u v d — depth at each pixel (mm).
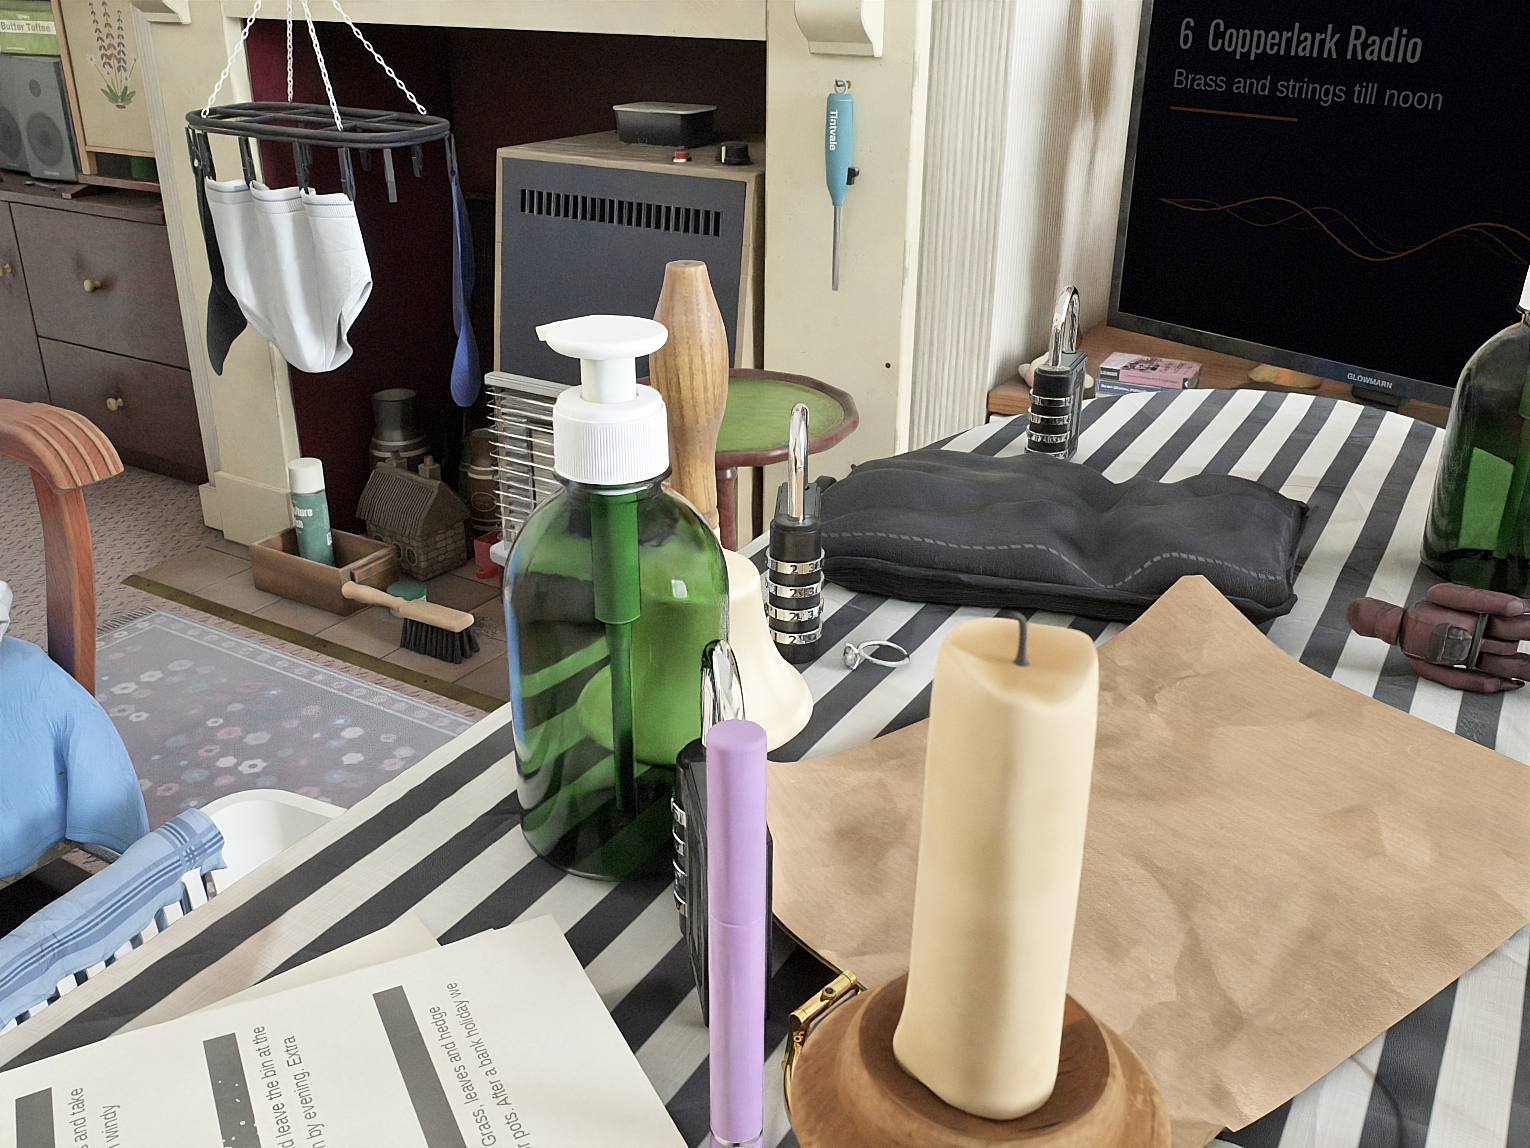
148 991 363
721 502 1705
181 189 2356
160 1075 319
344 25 2363
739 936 273
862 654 529
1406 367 1522
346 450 2579
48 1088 315
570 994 347
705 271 435
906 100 1627
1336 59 1495
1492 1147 318
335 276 2002
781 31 1680
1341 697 505
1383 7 1443
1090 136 1862
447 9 1932
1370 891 402
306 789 1843
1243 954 377
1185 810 439
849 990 339
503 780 457
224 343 2236
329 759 1912
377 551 2406
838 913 383
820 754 472
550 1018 339
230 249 2086
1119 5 1847
